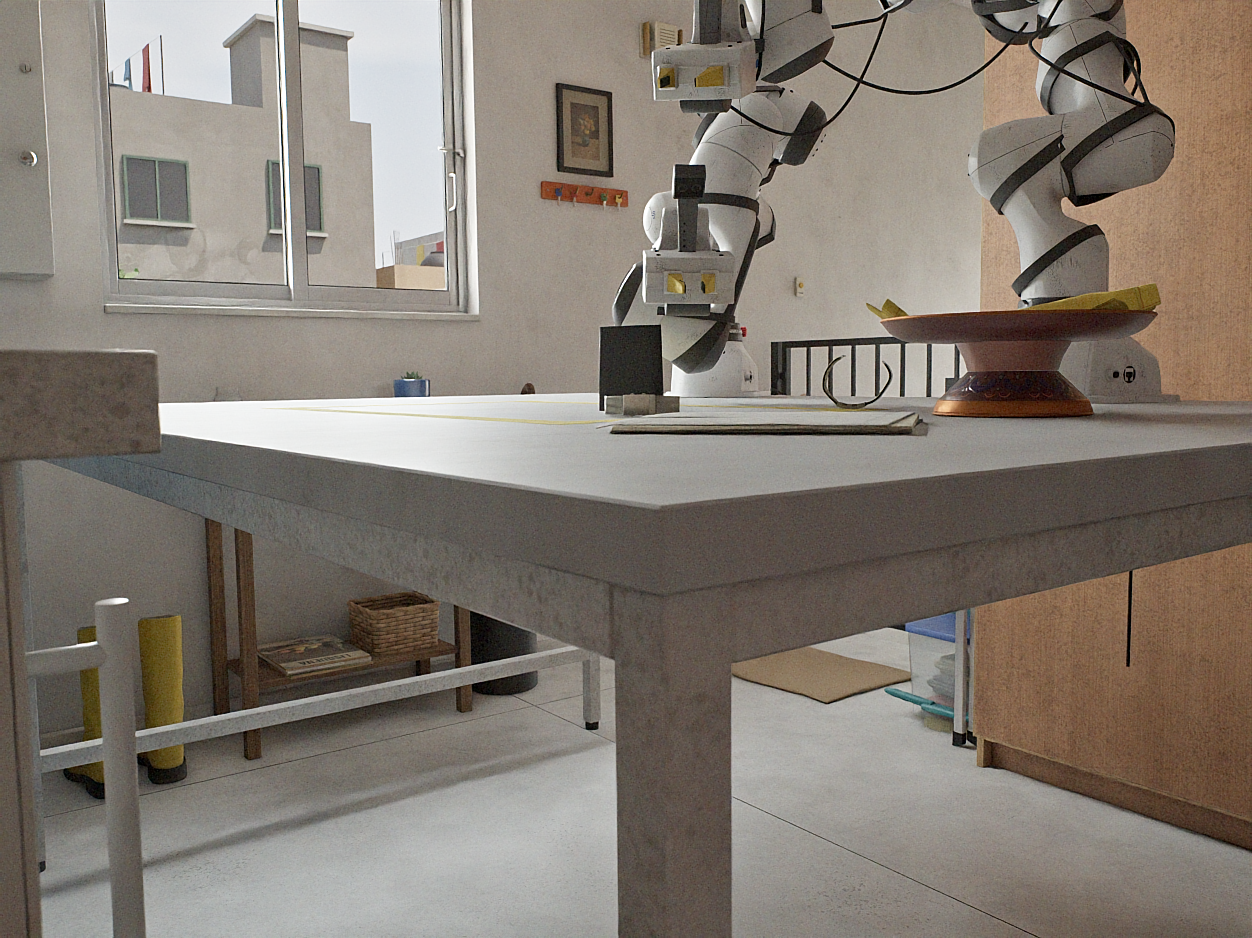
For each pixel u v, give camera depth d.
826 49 1.460
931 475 0.462
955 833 2.049
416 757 2.493
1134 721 2.075
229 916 1.765
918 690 2.969
